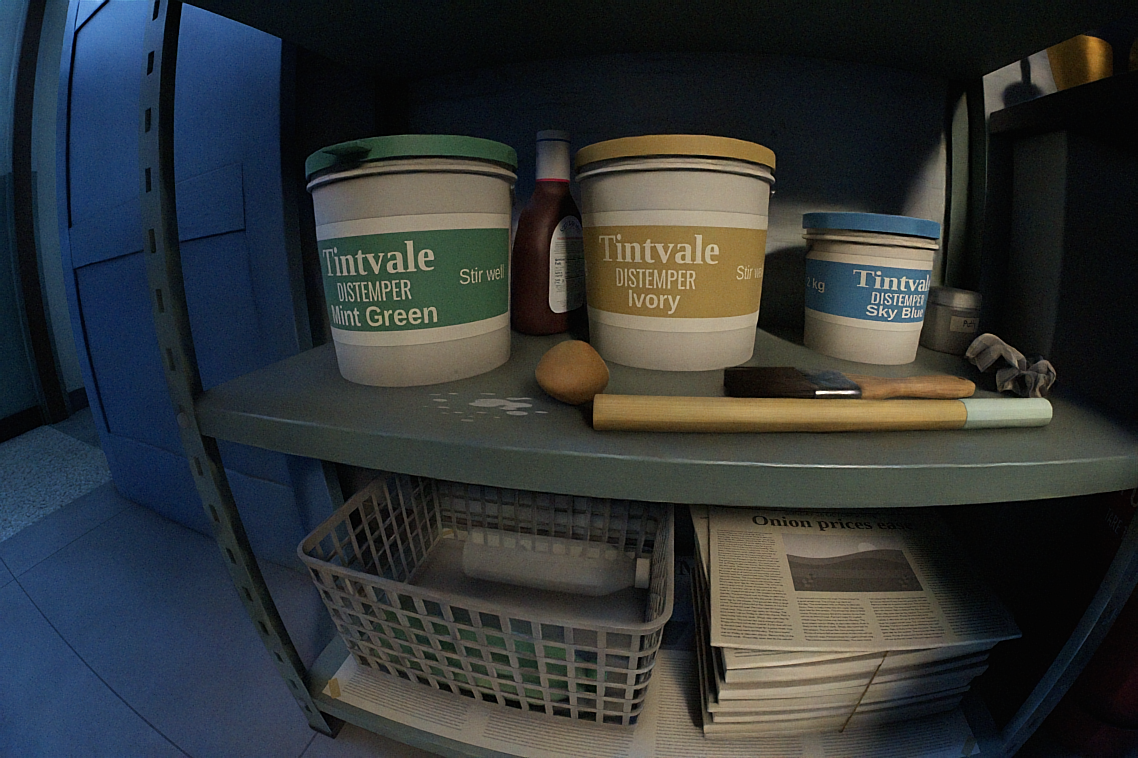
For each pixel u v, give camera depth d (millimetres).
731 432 259
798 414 246
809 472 218
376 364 347
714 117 529
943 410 233
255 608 367
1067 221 346
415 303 334
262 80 475
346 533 676
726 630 356
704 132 537
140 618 532
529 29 439
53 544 628
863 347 393
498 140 591
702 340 374
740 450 237
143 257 619
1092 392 384
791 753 344
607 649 345
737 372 327
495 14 397
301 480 643
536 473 250
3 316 1038
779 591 395
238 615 601
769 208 547
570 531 658
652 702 431
